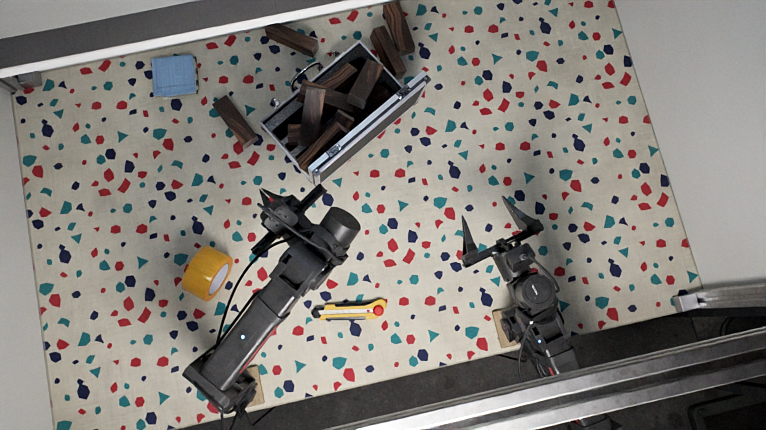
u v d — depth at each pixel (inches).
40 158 58.75
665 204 58.63
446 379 88.55
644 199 58.69
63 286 56.69
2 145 56.33
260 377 55.48
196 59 60.59
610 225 58.22
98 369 55.46
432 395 88.15
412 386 88.33
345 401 87.88
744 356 24.35
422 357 55.94
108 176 58.52
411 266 57.35
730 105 47.79
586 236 58.02
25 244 56.51
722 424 85.90
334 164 52.07
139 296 56.61
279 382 55.42
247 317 37.84
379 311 55.53
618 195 58.73
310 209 58.18
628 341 89.76
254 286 56.88
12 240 54.54
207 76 60.35
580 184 58.88
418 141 59.44
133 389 55.19
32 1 49.37
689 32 50.93
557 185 58.84
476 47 61.18
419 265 57.38
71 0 50.33
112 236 57.54
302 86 54.84
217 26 25.46
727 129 48.77
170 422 54.74
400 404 87.89
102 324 56.14
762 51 43.16
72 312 56.30
